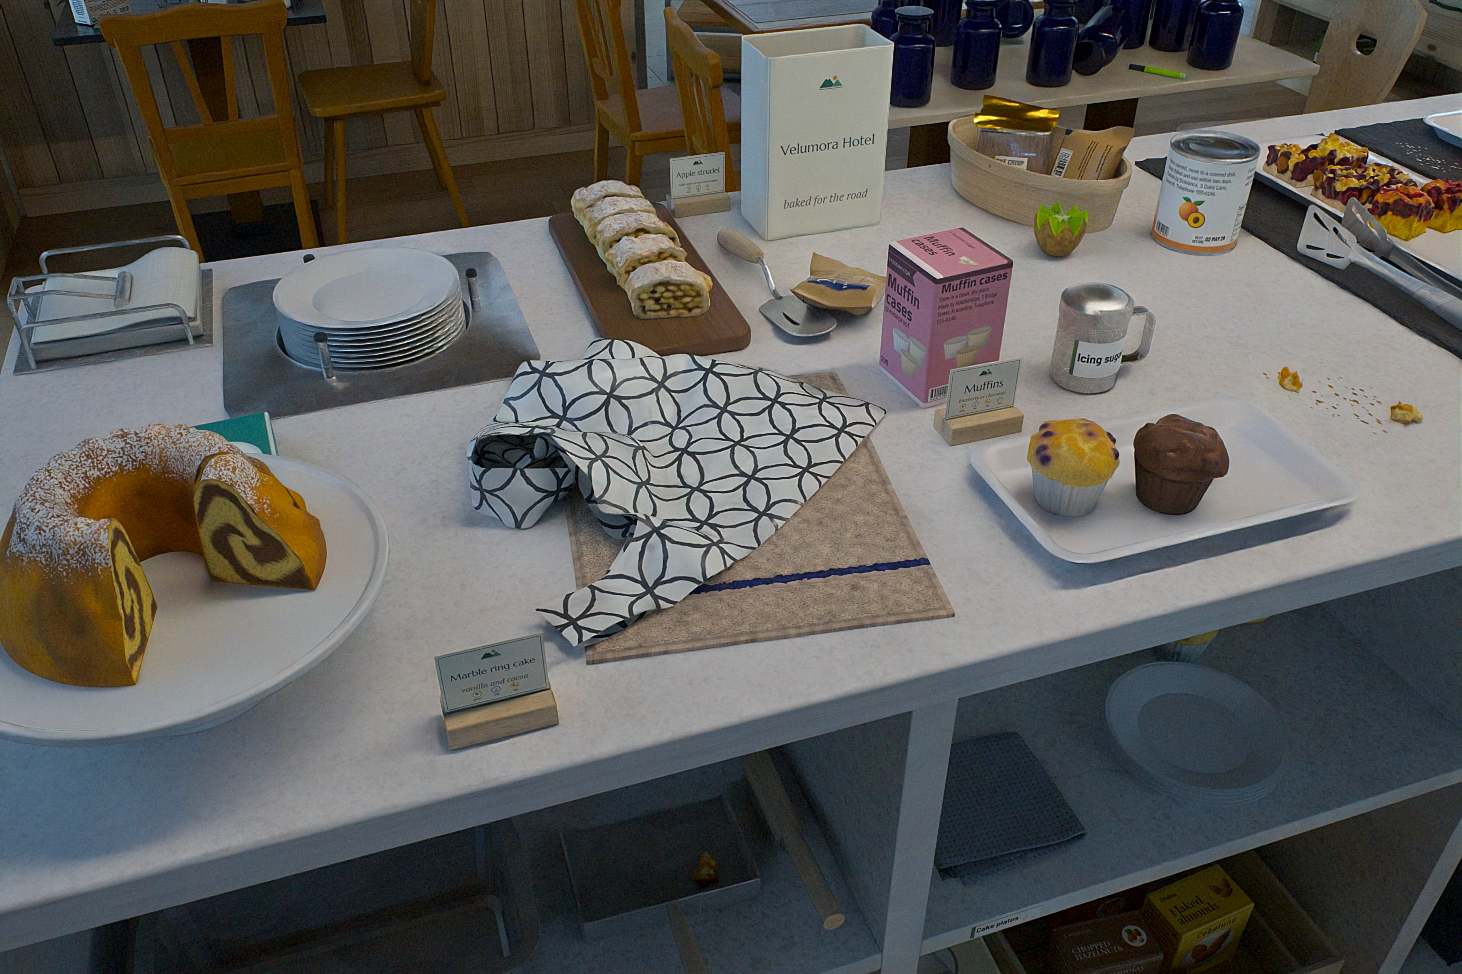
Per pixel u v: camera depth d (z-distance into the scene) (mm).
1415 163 1671
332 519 892
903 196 1598
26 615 752
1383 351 1263
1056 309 1340
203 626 798
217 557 821
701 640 904
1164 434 1001
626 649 896
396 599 948
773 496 1034
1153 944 1534
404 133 4372
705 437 1098
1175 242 1453
